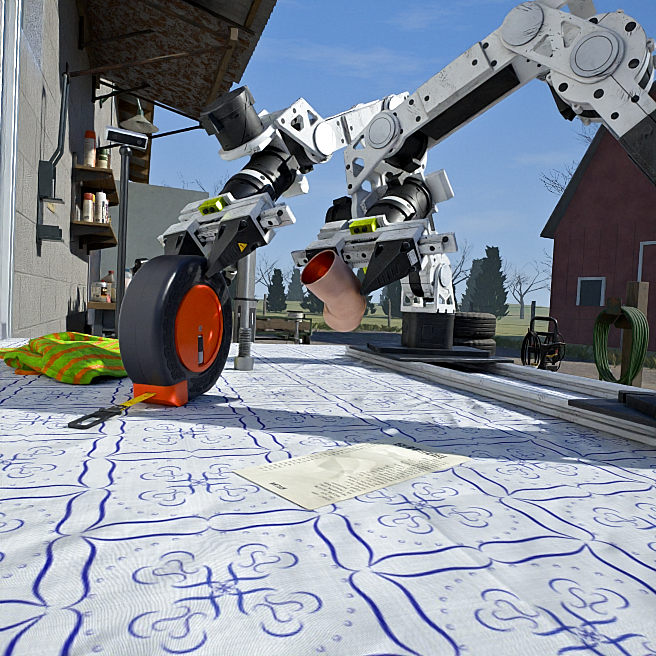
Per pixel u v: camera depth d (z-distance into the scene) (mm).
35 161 1973
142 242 5188
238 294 3426
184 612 171
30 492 266
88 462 318
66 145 2728
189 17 2869
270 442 385
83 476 293
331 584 192
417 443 401
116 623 163
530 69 575
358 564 208
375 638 162
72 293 3187
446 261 955
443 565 211
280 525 242
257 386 641
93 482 285
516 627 171
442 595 188
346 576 199
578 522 262
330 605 179
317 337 14560
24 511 243
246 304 3403
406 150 633
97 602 174
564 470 350
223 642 156
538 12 505
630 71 464
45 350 607
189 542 220
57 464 312
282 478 305
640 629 173
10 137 1084
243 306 3400
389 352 909
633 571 213
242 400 545
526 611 181
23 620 162
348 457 355
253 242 532
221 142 606
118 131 1129
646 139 452
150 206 5201
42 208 2110
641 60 458
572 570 212
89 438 372
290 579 194
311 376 755
